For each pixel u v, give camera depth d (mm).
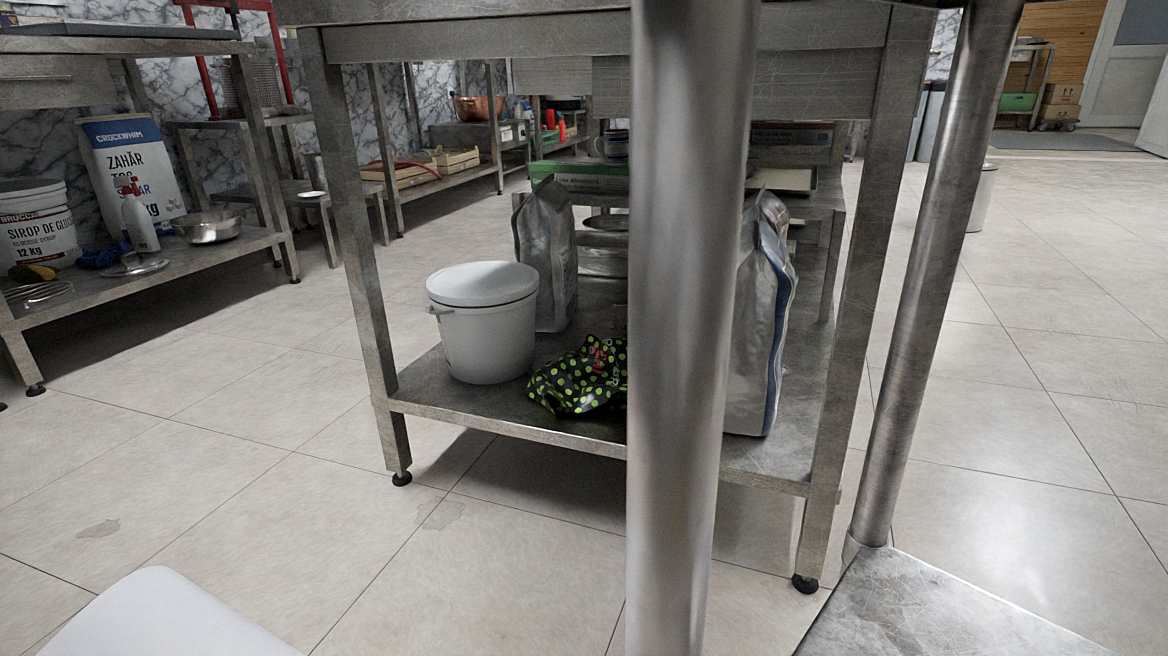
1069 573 969
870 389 1521
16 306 1611
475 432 1384
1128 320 1867
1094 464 1224
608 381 1115
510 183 4293
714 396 233
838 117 707
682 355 220
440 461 1285
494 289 1096
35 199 1819
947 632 589
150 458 1321
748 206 1133
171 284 2412
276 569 1018
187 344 1873
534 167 1553
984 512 1102
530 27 748
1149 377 1541
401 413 1164
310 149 3198
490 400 1098
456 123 4024
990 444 1293
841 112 704
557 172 1535
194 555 1052
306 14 829
